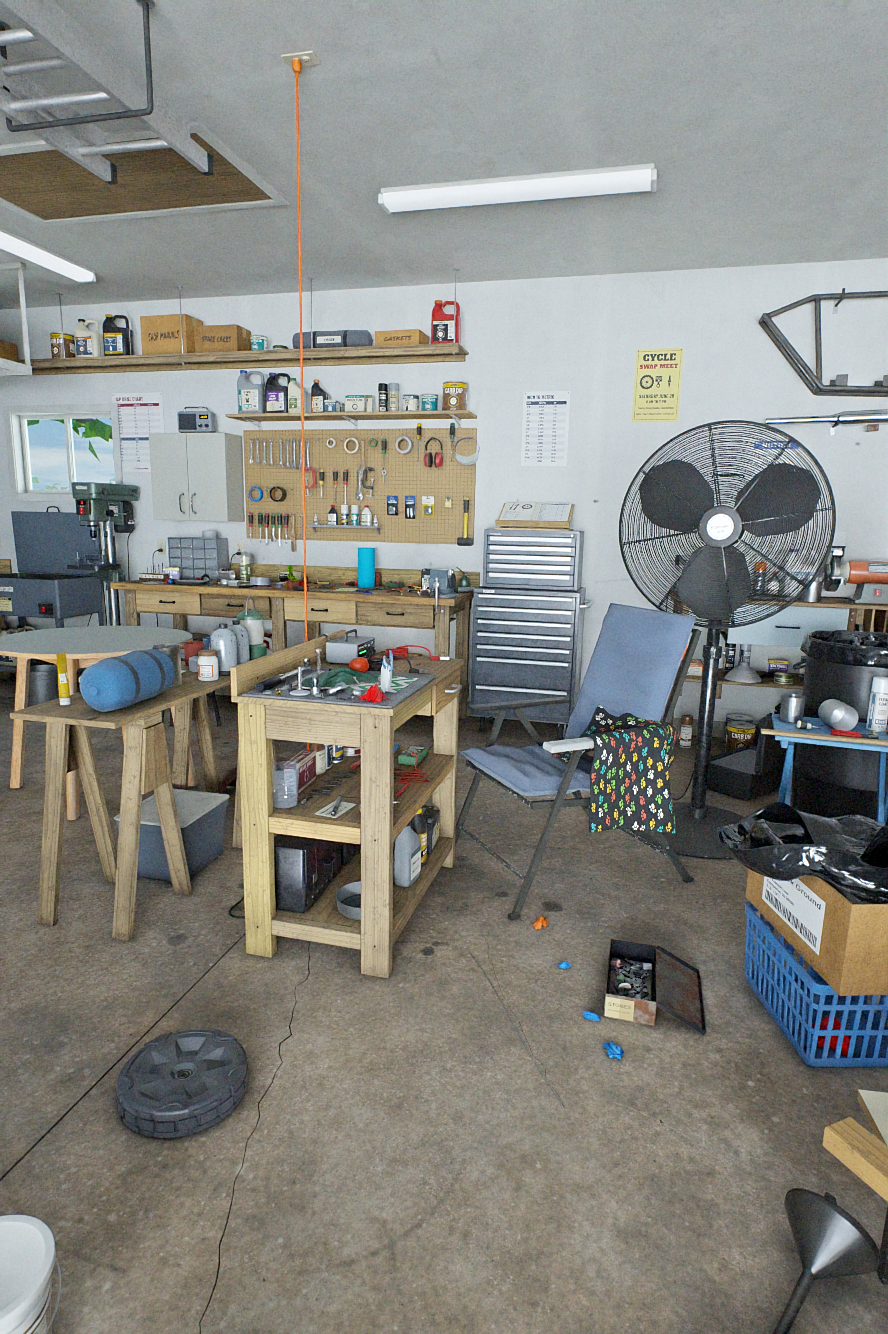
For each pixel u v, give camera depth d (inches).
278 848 94.42
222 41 97.09
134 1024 81.96
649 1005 83.11
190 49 98.90
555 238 161.85
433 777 106.37
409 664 104.62
